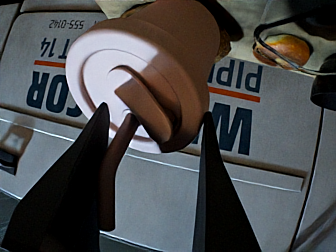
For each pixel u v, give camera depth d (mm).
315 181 690
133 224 773
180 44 106
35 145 858
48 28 894
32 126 860
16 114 879
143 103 123
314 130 700
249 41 399
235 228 82
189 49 121
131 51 105
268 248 693
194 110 114
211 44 147
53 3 915
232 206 88
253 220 711
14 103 892
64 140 837
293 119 716
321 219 674
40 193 93
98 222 121
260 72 744
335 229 659
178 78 105
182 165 757
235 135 743
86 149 110
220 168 99
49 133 844
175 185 762
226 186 94
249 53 449
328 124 697
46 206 89
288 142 713
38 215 86
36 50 894
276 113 727
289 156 709
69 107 844
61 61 867
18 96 891
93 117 120
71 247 104
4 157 874
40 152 852
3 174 878
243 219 84
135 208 776
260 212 710
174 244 746
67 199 96
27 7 943
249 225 82
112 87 128
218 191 92
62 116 846
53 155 841
